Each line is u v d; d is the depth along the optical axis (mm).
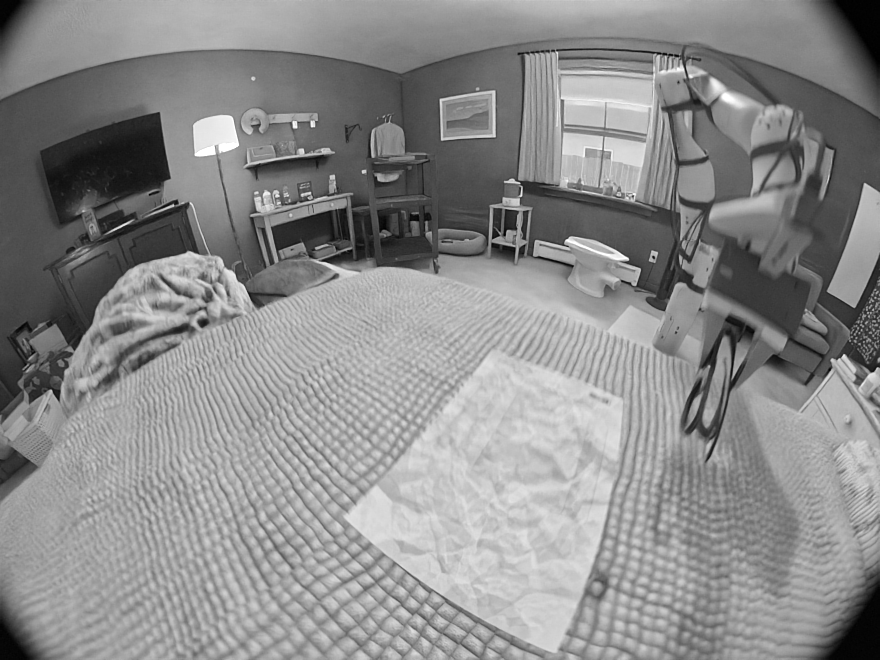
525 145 2059
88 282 673
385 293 551
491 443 248
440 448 247
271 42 1195
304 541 162
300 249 2434
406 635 103
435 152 2884
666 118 290
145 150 948
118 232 755
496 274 2304
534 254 2678
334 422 277
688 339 600
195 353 383
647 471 187
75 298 616
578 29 1107
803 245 63
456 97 2296
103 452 169
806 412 298
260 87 1464
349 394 312
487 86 2044
